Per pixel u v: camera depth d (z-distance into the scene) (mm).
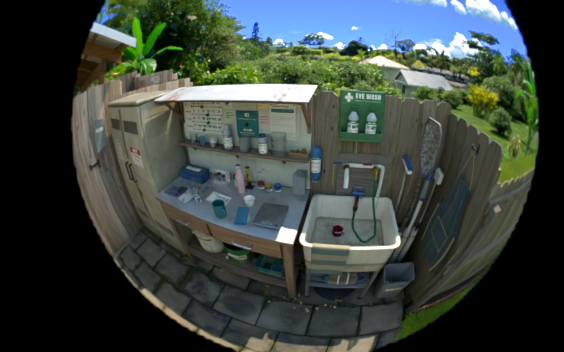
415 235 1238
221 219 1061
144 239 1386
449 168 1065
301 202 1295
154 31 5373
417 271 1043
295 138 1360
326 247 921
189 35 10208
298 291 1278
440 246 810
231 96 1095
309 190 1434
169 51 10890
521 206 441
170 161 1408
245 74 6224
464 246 625
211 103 1405
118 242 927
